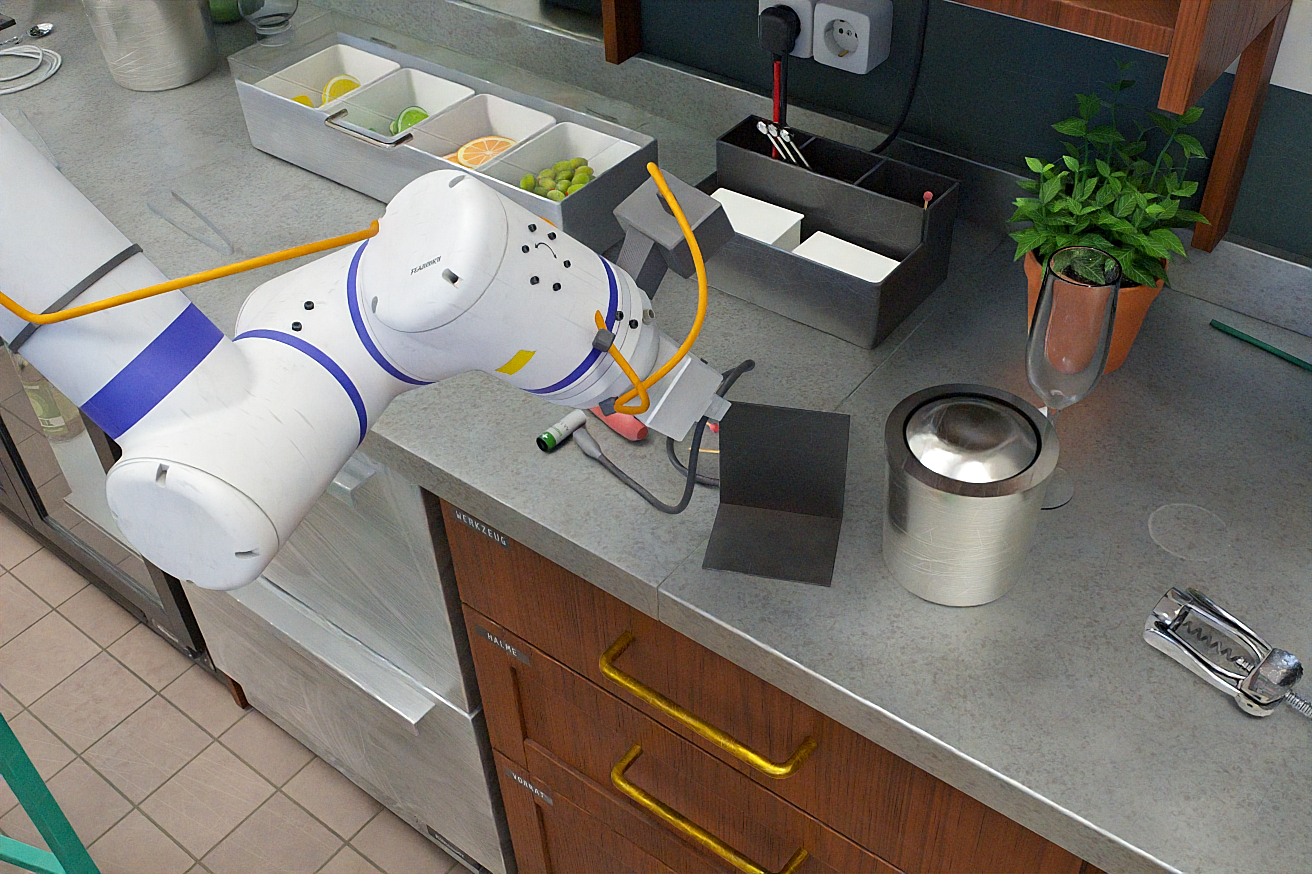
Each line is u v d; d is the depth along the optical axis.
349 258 0.789
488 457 1.104
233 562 0.706
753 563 0.997
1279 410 1.112
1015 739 0.869
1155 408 1.120
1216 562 0.982
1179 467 1.063
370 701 1.464
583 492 1.067
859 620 0.953
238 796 1.902
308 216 1.413
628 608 1.053
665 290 1.281
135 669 2.090
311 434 0.738
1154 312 1.225
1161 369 1.160
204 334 0.717
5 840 1.705
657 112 1.551
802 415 0.969
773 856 1.150
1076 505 1.034
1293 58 1.080
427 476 1.119
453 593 1.280
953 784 0.885
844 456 0.986
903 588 0.975
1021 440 0.903
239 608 1.576
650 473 1.081
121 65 1.642
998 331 1.211
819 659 0.927
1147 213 1.038
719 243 0.839
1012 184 1.299
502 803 1.531
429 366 0.780
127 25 1.595
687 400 0.859
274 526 0.711
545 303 0.754
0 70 1.738
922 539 0.923
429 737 1.507
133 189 1.474
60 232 0.673
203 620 1.820
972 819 0.915
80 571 2.199
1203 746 0.858
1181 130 1.177
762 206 1.267
